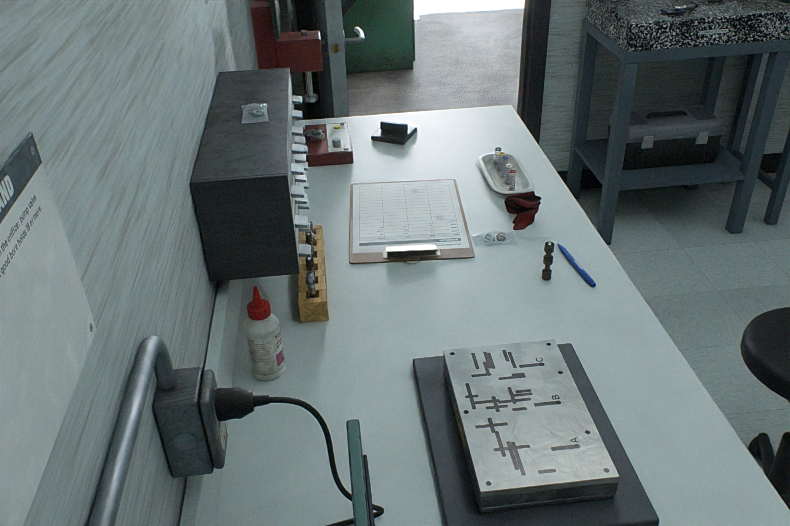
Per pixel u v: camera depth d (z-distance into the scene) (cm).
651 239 307.4
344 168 166.3
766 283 278.6
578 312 118.8
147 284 73.4
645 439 95.7
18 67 47.2
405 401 102.9
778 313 172.2
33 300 45.3
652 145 295.5
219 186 99.8
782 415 221.8
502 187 155.4
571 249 134.7
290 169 109.2
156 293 76.6
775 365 157.4
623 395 102.6
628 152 296.8
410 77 486.3
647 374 106.0
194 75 111.7
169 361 70.9
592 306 120.0
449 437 95.1
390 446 96.0
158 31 89.4
